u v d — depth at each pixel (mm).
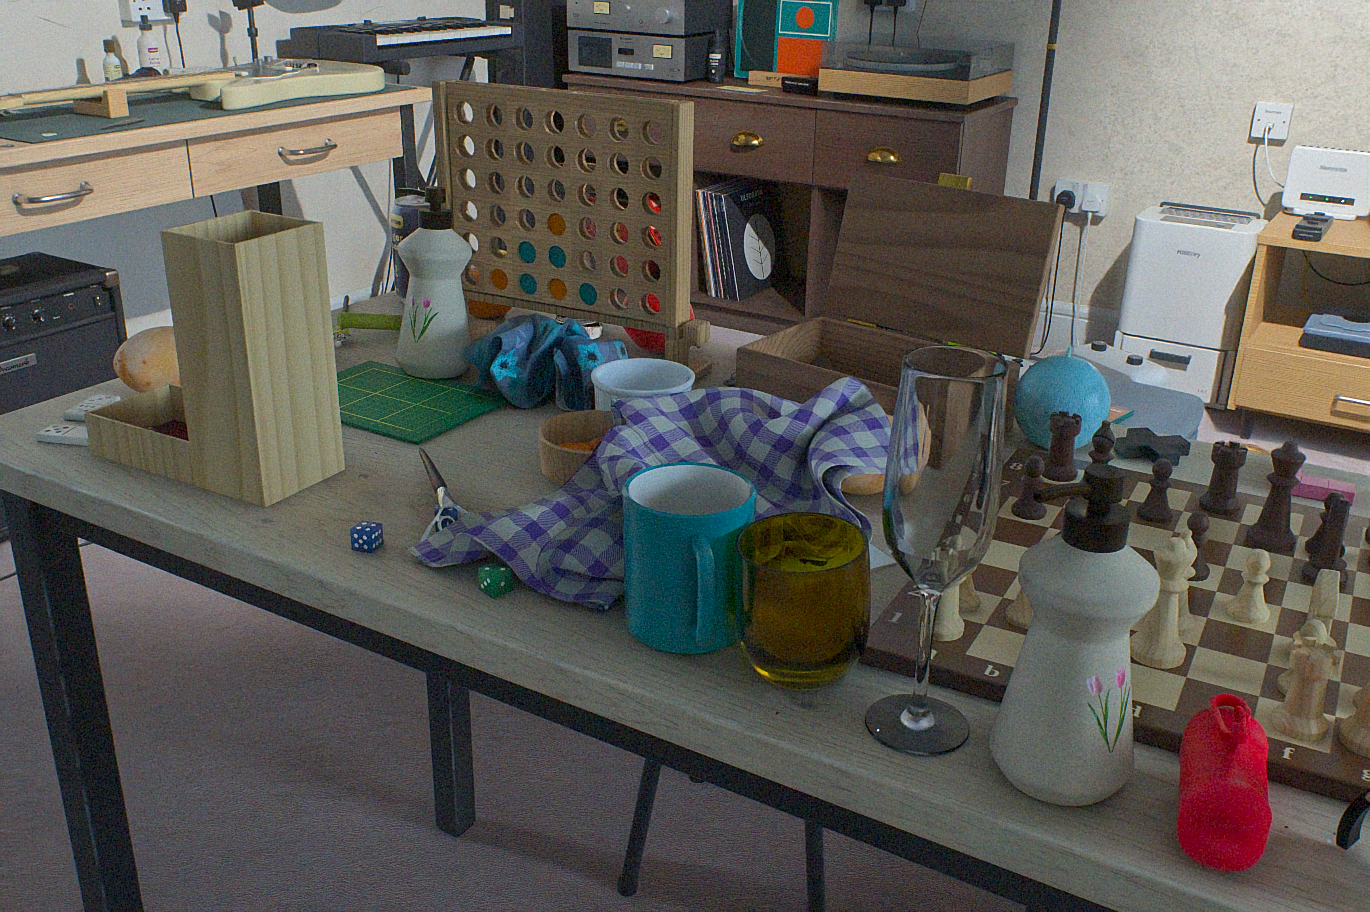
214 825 1787
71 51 2841
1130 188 3578
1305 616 834
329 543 927
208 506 979
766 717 740
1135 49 3457
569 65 3896
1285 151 3350
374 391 1204
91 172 2311
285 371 968
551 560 868
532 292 1284
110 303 2622
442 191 1203
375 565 898
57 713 1197
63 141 2221
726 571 780
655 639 797
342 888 1679
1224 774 626
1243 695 747
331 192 3573
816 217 3650
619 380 1169
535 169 1227
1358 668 777
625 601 816
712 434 1045
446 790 1749
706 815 1829
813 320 1241
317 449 1014
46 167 2237
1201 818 618
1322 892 616
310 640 2237
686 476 832
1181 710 732
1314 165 3141
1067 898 698
